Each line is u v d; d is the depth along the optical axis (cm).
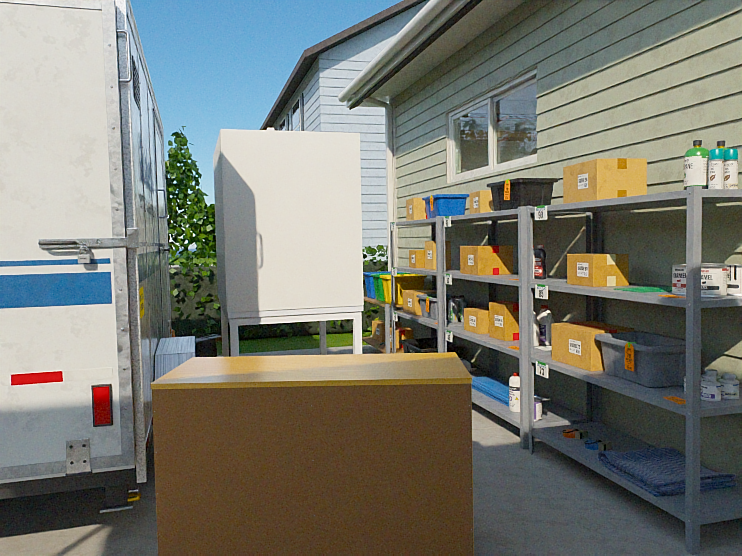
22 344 227.0
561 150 401.3
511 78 460.9
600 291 290.5
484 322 440.9
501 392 417.4
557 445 330.3
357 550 226.2
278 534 226.3
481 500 295.1
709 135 287.1
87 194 230.5
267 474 225.1
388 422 223.5
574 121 387.4
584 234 381.4
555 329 338.8
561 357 334.5
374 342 672.7
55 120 226.5
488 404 412.1
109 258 233.4
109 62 230.1
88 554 252.2
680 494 263.8
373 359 260.2
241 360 264.5
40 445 230.2
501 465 339.9
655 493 263.0
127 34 232.9
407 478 224.5
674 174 308.1
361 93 693.0
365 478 224.7
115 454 237.3
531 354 356.0
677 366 276.2
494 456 354.1
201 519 226.4
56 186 227.6
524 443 364.5
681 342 286.7
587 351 313.3
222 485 225.6
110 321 234.6
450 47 539.1
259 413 223.9
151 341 312.6
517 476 323.8
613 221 354.1
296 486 225.2
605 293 287.0
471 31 498.9
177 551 227.1
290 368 245.4
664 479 269.3
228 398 223.8
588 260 313.5
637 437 340.6
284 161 346.0
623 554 242.8
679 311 308.3
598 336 303.5
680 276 261.9
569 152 392.5
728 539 253.3
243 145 339.4
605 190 298.6
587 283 315.0
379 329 677.3
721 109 280.1
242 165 339.7
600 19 359.2
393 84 662.4
